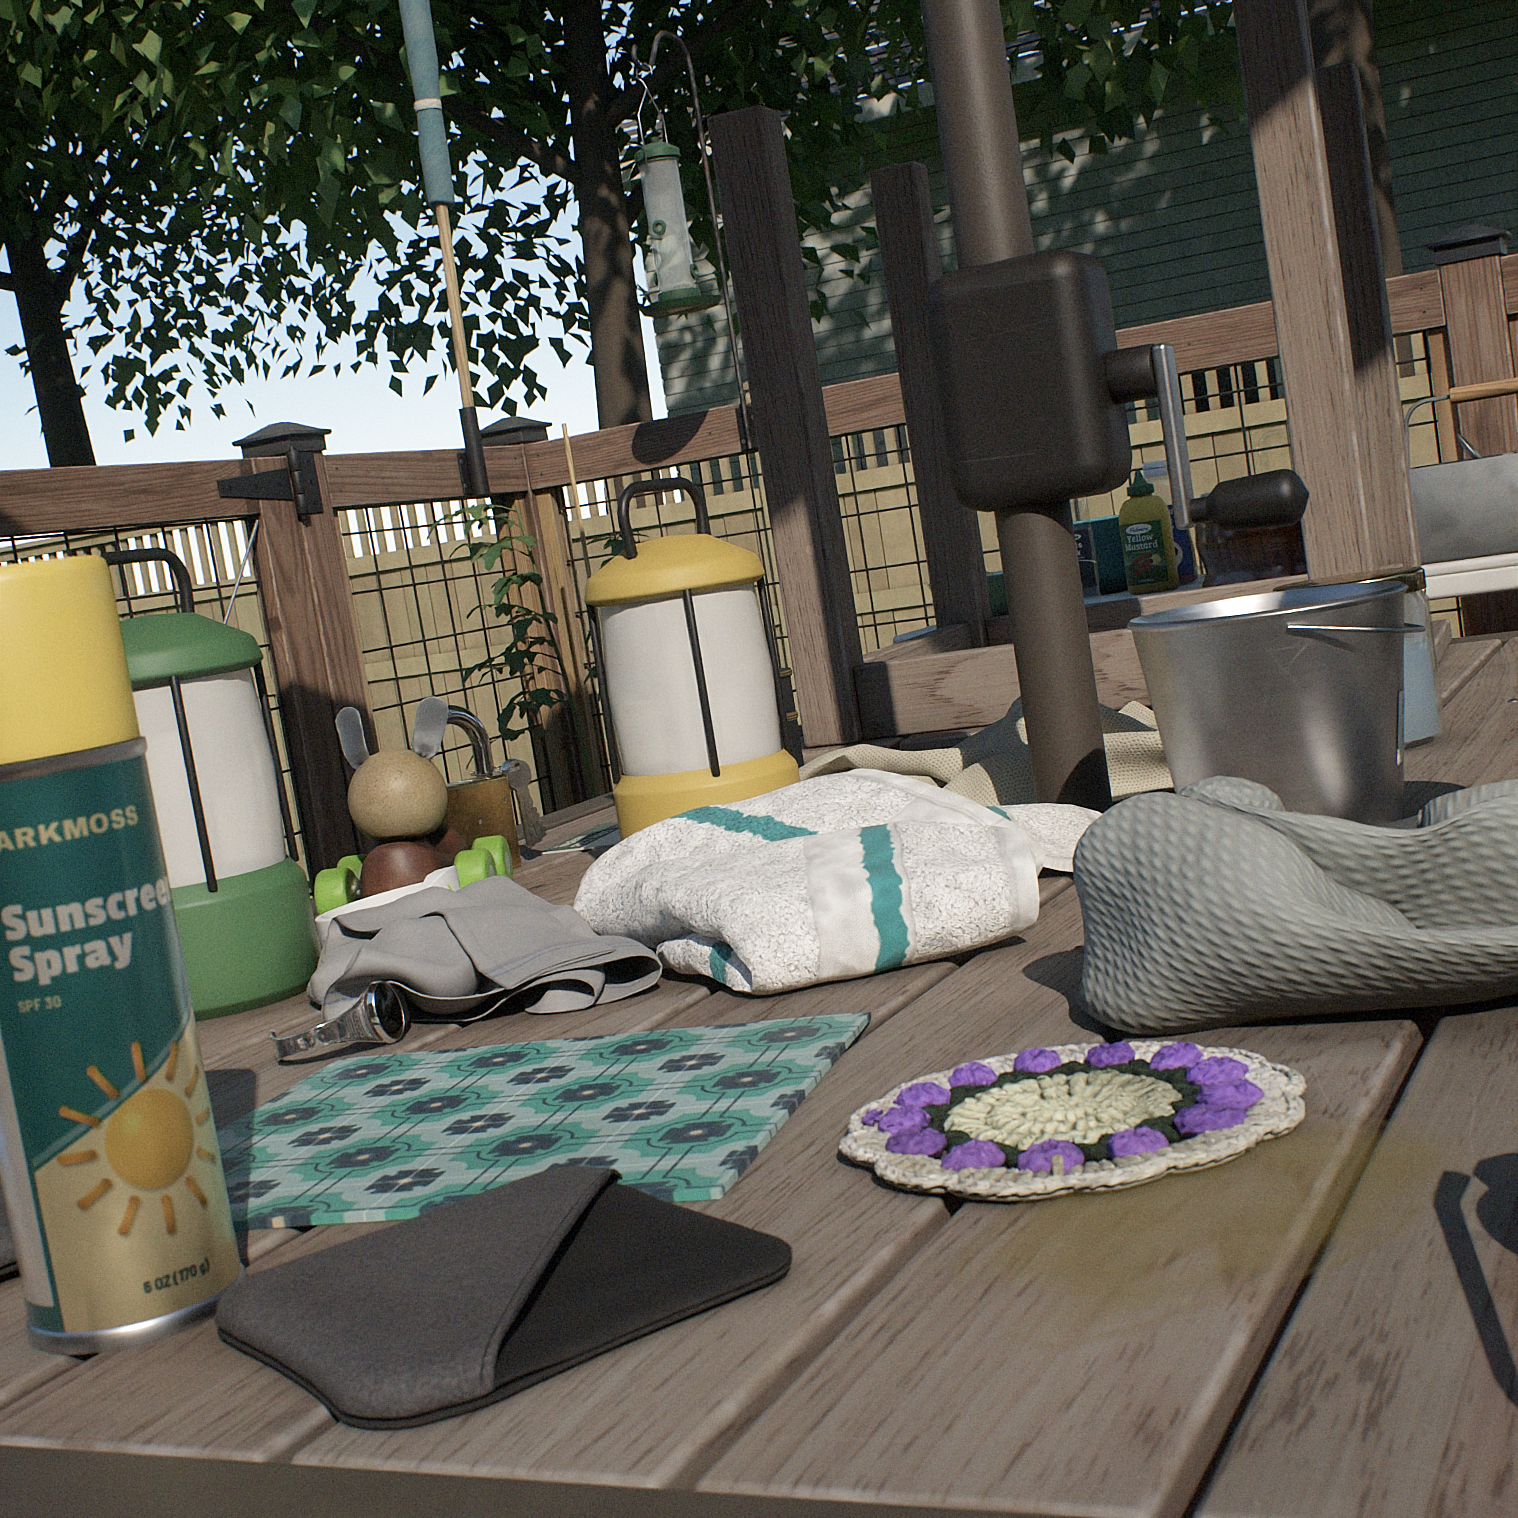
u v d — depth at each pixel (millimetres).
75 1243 493
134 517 3075
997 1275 453
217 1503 396
